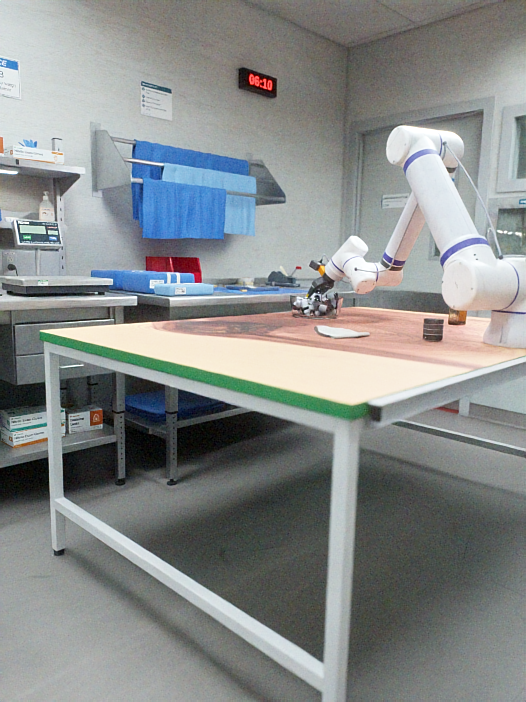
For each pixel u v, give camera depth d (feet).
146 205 9.902
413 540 7.338
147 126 11.026
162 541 7.149
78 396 10.767
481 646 5.336
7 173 9.352
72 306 7.724
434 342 6.207
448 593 6.180
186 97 11.553
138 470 9.491
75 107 9.993
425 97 13.390
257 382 4.004
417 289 14.264
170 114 11.334
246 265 13.308
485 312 12.850
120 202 10.841
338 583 3.710
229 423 12.316
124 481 8.936
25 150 8.686
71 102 9.932
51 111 9.714
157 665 4.982
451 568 6.688
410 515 8.061
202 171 11.056
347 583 3.743
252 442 11.084
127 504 8.186
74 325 7.867
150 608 5.785
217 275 12.740
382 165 14.641
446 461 10.295
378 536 7.421
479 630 5.569
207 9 11.623
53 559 6.665
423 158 6.425
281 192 12.318
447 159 6.780
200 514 7.926
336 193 15.221
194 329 6.801
